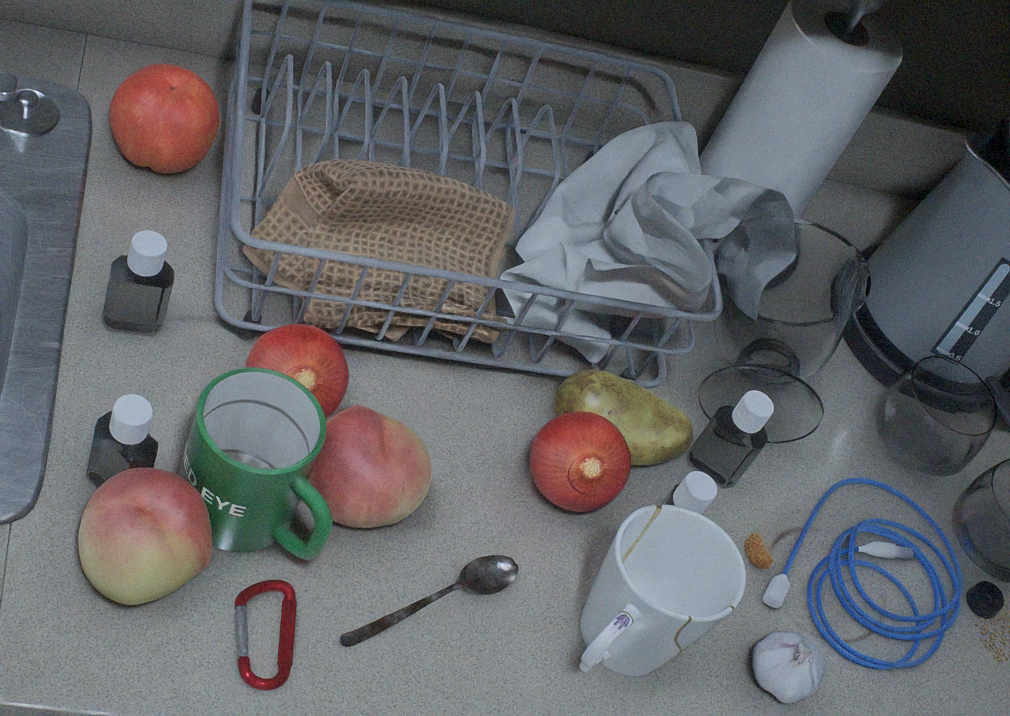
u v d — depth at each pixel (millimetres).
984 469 1262
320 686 938
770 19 1305
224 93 1247
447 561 1029
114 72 1220
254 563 978
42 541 936
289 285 1102
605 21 1294
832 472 1201
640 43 1316
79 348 1038
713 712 1021
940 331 1242
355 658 959
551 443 1046
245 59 1107
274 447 1008
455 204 1134
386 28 1262
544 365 1172
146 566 885
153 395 1035
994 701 1106
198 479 936
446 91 1265
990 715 1096
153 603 936
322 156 1237
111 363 1040
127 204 1136
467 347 1157
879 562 1157
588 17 1289
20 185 1107
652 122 1370
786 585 1095
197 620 939
